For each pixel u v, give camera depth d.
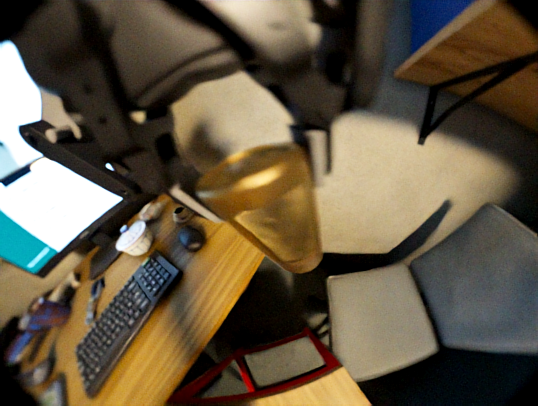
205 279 0.196
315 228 0.072
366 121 0.236
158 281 0.164
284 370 0.235
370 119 0.226
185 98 0.343
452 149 0.134
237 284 0.191
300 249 0.073
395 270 0.348
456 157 0.136
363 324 0.214
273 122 0.346
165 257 0.224
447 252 0.177
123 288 0.122
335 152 0.343
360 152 0.307
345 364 0.112
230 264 0.228
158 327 0.091
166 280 0.170
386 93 0.153
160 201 0.484
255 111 0.333
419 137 0.180
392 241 0.465
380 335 0.158
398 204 0.346
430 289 0.186
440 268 0.184
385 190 0.343
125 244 0.177
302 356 0.305
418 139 0.186
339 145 0.322
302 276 0.795
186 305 0.143
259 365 0.265
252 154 0.073
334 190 0.438
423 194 0.269
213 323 0.123
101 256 0.179
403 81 0.106
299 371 0.222
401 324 0.160
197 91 0.309
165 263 0.204
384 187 0.339
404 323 0.157
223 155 0.522
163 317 0.111
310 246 0.079
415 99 0.122
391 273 0.342
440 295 0.138
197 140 0.509
